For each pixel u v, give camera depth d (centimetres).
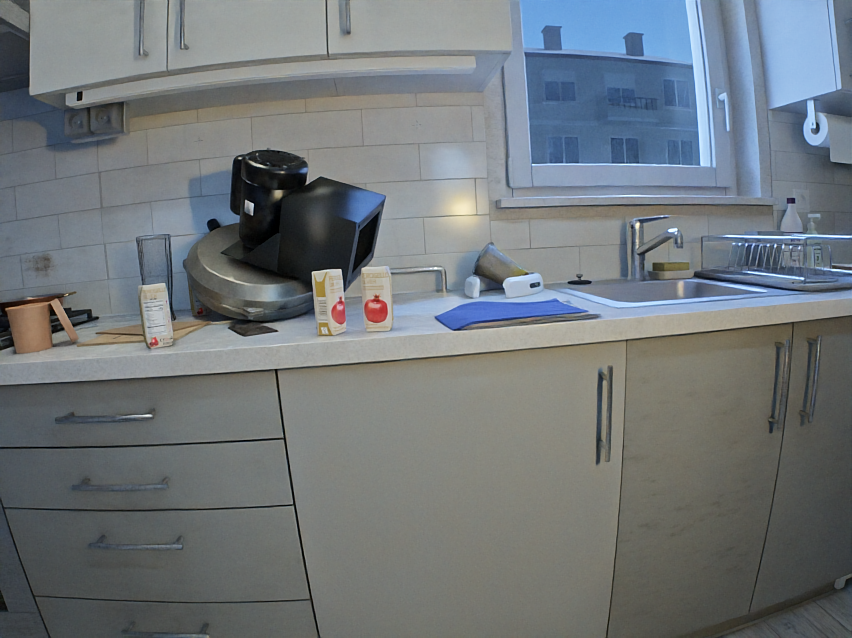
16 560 78.1
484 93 134.7
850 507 101.4
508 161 147.3
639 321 82.6
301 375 80.0
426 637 90.4
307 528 84.1
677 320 83.5
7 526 77.0
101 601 81.4
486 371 83.3
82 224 125.2
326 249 94.3
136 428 77.7
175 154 126.1
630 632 97.0
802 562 101.7
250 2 93.9
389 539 86.1
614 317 82.8
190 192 128.2
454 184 136.7
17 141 118.6
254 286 96.8
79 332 100.9
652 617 97.1
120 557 80.6
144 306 76.1
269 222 97.7
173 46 93.2
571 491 88.7
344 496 83.9
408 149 133.8
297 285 101.6
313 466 82.5
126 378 73.6
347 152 132.0
